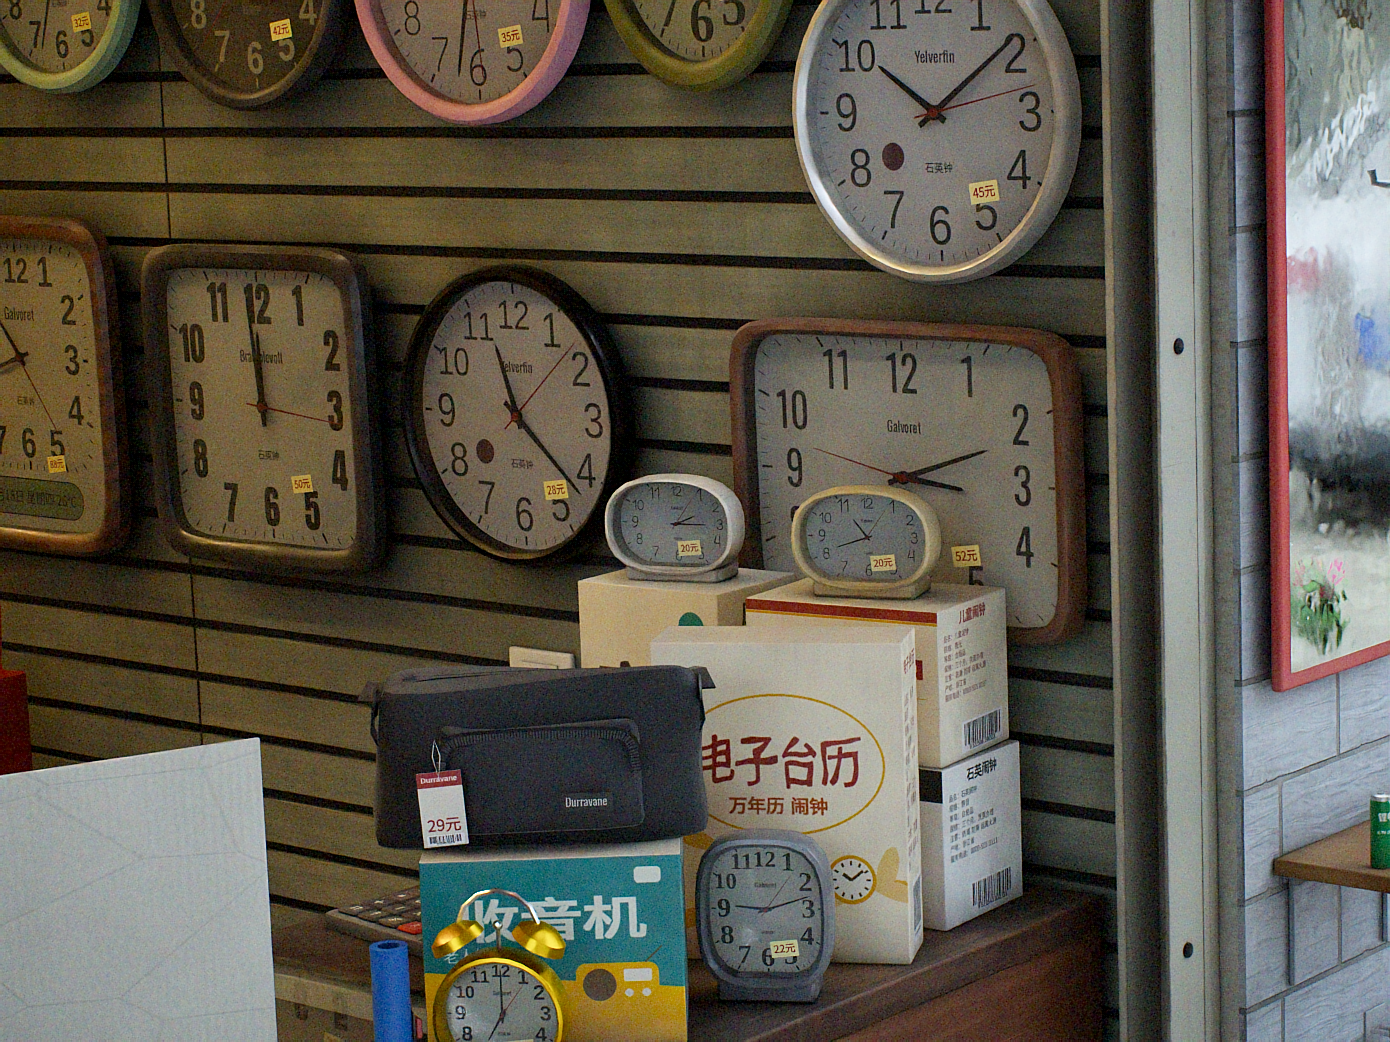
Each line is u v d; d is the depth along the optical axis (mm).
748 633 2829
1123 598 2888
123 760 2380
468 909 2608
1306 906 3031
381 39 3388
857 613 2905
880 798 2788
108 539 3774
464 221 3415
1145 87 2856
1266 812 2966
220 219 3651
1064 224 2946
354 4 3472
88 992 2388
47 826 2359
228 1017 2443
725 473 3239
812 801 2801
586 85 3282
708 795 2820
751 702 2799
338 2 3423
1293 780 2998
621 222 3279
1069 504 2926
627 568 3099
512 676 2635
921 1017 2804
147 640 3832
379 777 2648
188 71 3575
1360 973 3115
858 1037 2740
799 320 3091
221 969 2436
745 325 3132
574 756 2610
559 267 3340
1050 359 2911
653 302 3267
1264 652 2944
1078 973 2977
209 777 2413
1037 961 2927
